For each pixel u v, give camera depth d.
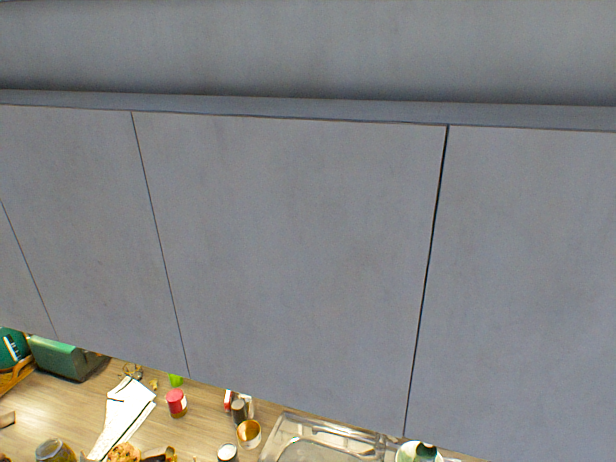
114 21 1.074
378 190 0.633
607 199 0.532
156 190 0.786
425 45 0.858
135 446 1.366
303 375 0.888
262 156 0.674
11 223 0.993
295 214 0.704
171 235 0.828
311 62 0.952
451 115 0.655
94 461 1.220
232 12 0.961
